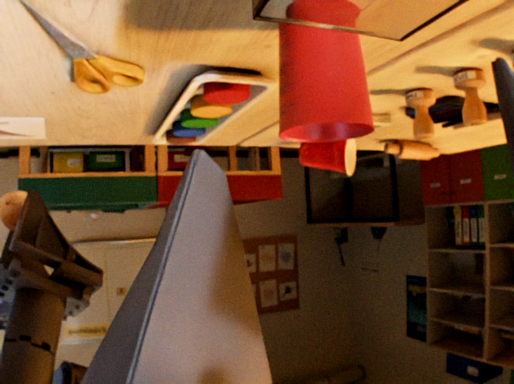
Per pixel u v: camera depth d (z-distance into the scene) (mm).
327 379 4690
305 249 4937
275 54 385
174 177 2026
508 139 71
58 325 361
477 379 2812
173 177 2024
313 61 268
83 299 379
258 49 371
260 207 4747
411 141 896
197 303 96
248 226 4672
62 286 368
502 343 2820
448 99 530
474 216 2979
